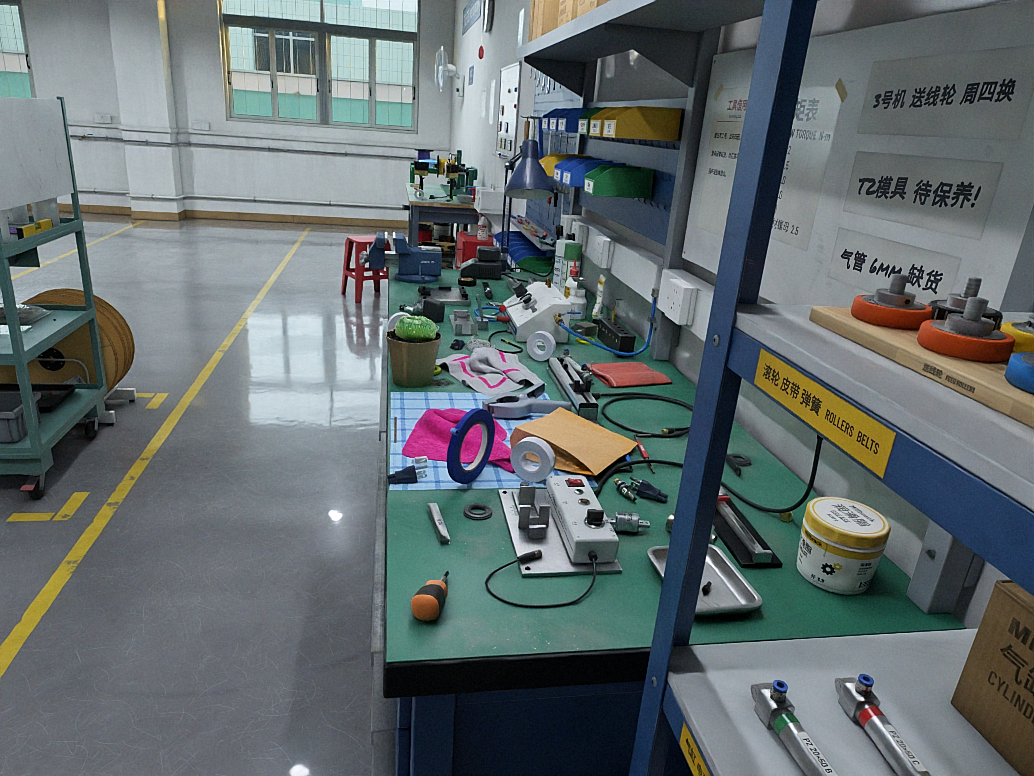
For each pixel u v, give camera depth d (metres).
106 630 1.905
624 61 2.244
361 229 8.682
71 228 2.633
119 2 7.414
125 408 3.255
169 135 7.940
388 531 0.983
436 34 8.271
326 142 8.503
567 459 1.192
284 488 2.678
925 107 0.934
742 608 0.847
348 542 2.374
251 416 3.272
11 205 2.227
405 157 8.672
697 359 1.695
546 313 1.854
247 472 2.774
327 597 2.099
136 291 5.200
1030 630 0.585
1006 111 0.811
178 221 8.266
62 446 2.866
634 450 1.290
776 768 0.585
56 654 1.811
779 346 0.493
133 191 8.088
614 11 1.384
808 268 1.192
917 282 0.945
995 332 0.441
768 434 1.376
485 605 0.848
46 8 7.577
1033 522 0.298
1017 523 0.305
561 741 0.945
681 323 1.541
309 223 8.802
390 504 1.051
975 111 0.854
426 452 1.214
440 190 5.821
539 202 3.393
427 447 1.233
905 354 0.445
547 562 0.929
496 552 0.953
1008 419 0.370
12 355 2.277
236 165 8.436
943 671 0.709
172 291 5.273
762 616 0.866
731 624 0.847
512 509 1.050
